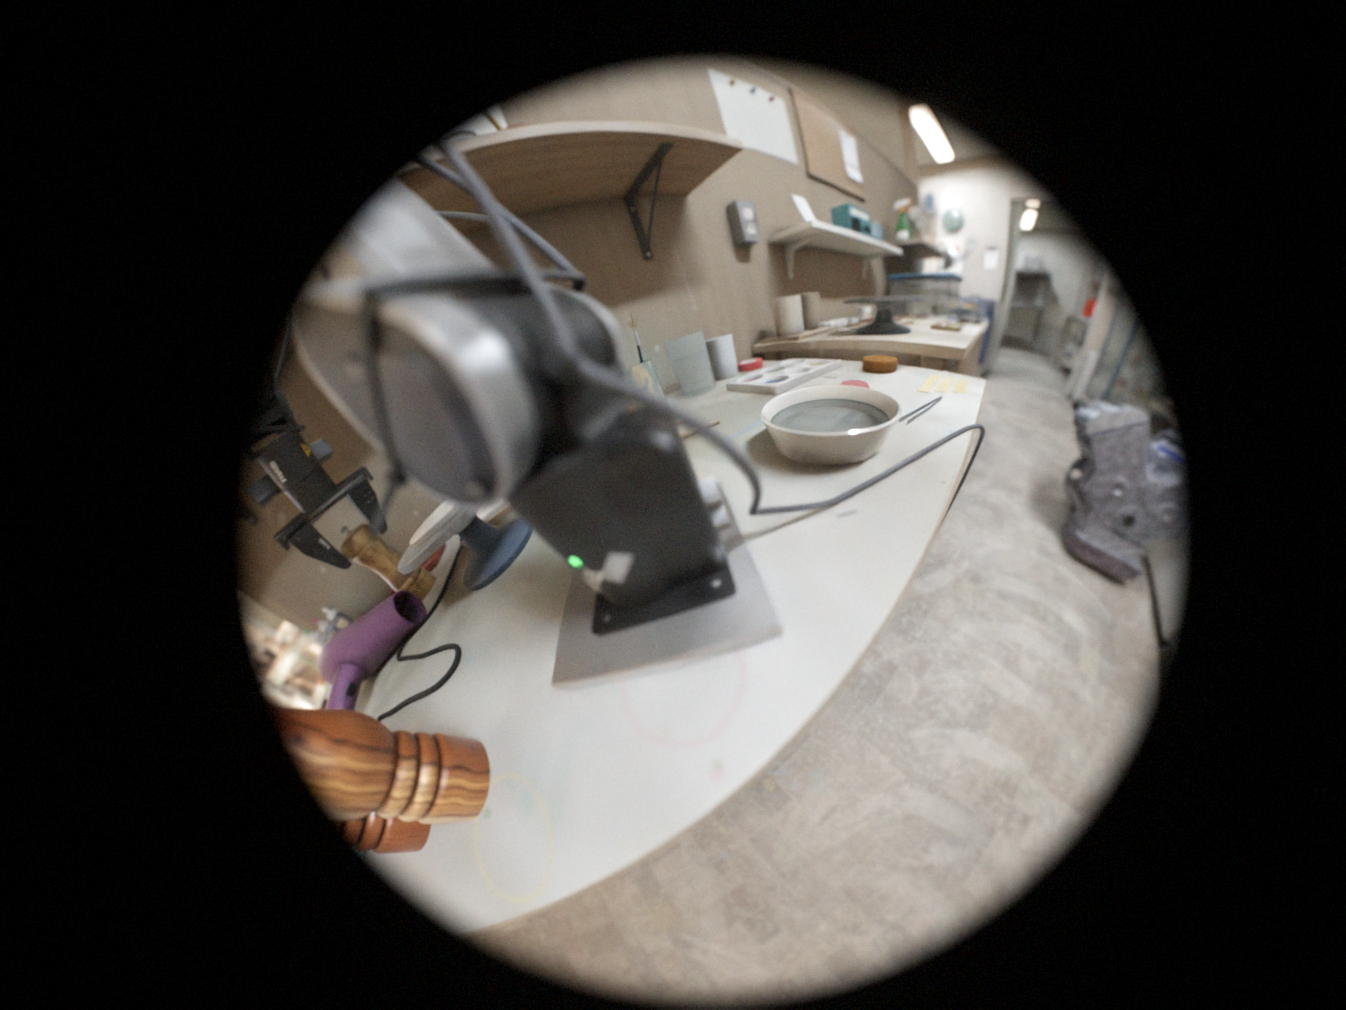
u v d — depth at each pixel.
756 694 0.098
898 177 0.522
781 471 0.210
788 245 0.520
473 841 0.056
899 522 0.138
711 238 0.419
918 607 0.709
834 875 0.292
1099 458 0.348
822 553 0.140
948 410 0.214
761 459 0.233
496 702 0.121
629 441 0.078
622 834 0.065
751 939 0.207
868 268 0.777
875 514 0.148
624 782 0.081
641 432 0.079
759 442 0.259
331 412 0.160
